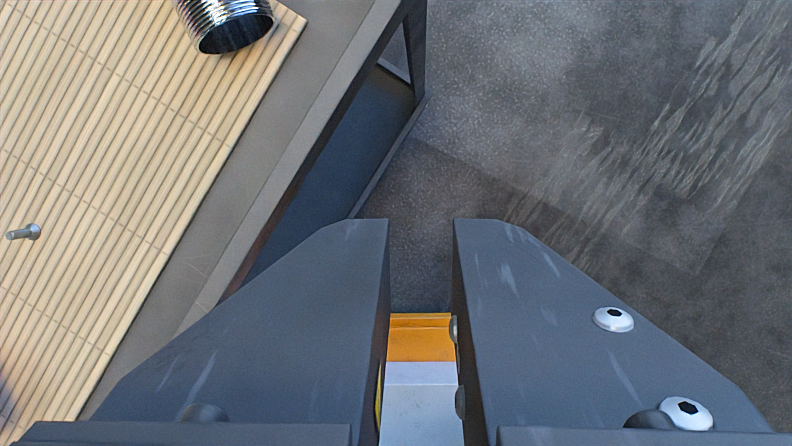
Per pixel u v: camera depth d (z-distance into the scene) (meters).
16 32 0.313
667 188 1.111
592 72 1.091
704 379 0.069
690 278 1.131
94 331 0.333
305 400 0.066
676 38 1.074
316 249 0.107
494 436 0.060
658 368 0.071
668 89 1.087
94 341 0.333
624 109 1.096
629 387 0.067
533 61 1.094
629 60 1.084
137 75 0.312
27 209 0.325
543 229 1.135
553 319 0.082
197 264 0.328
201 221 0.324
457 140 1.122
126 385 0.070
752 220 1.110
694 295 1.135
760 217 1.108
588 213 1.126
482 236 0.111
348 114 1.002
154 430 0.053
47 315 0.333
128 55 0.311
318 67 0.310
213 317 0.085
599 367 0.071
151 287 0.329
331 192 1.022
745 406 0.064
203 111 0.313
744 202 1.106
